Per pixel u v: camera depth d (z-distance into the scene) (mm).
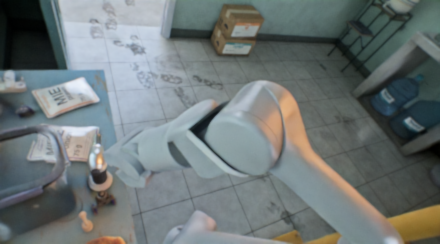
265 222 1478
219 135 197
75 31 1919
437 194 2166
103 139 701
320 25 2963
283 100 205
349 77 2961
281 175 213
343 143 2171
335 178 209
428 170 2338
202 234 478
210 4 2148
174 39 2276
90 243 523
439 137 2088
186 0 2031
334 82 2770
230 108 196
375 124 2525
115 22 2145
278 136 189
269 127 183
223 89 2079
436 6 2403
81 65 1737
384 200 1913
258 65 2471
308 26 2894
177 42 2263
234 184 1566
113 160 363
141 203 1310
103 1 2270
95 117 735
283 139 197
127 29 2142
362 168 2054
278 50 2789
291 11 2587
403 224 801
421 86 2579
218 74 2178
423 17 2498
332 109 2434
